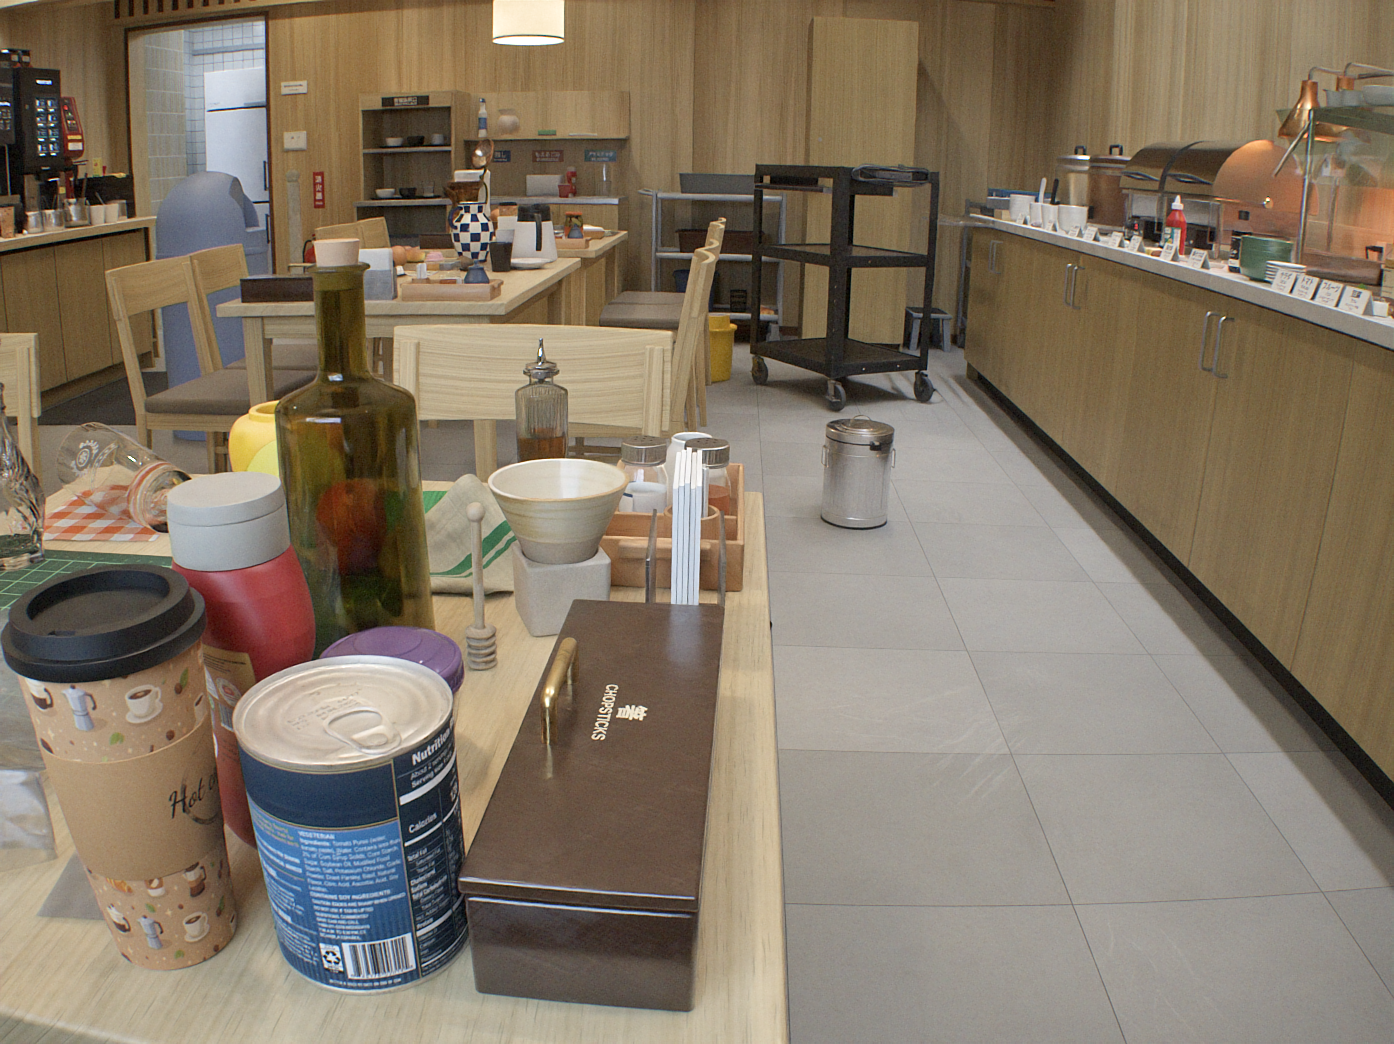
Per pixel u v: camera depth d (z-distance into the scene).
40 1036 0.359
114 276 2.654
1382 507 1.668
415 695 0.413
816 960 1.396
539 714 0.498
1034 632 2.435
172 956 0.391
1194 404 2.530
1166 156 3.218
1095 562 2.881
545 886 0.377
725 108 6.121
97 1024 0.359
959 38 5.878
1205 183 2.841
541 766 0.455
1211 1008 1.256
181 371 3.899
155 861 0.372
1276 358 2.085
